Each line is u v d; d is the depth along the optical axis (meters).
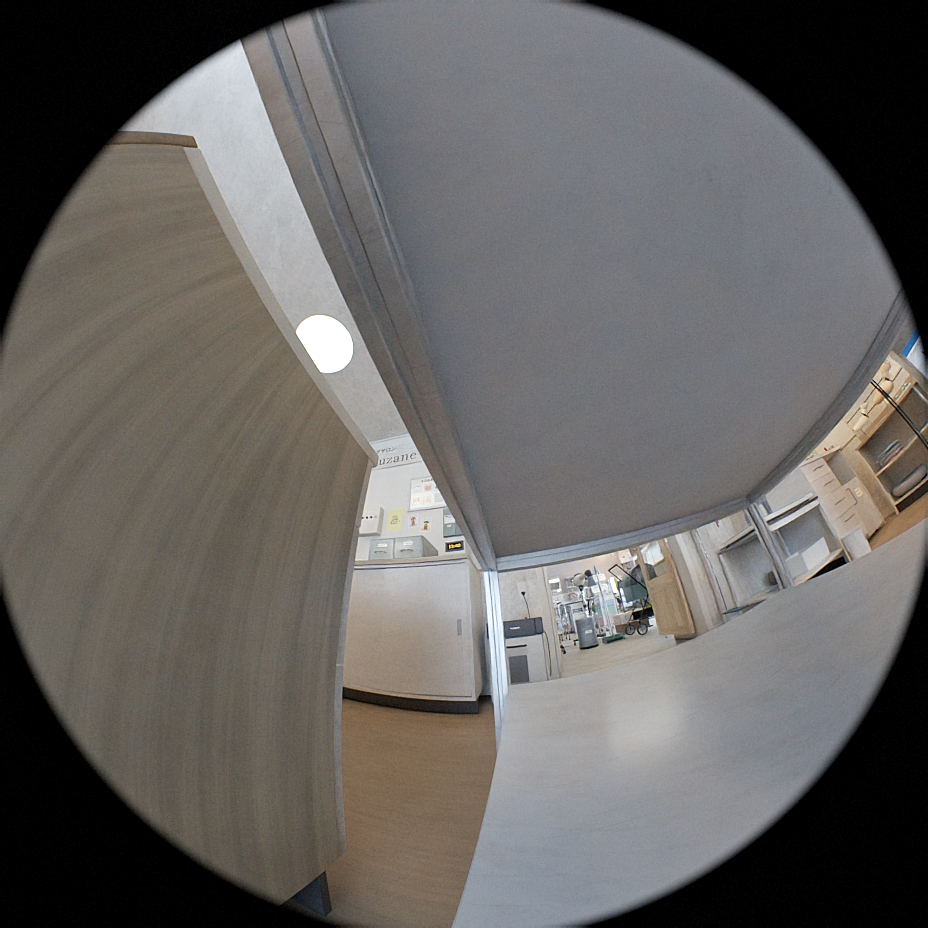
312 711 0.171
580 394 0.294
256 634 0.155
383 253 0.131
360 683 0.973
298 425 0.278
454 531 1.881
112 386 0.067
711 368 0.243
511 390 0.289
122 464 0.077
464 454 0.372
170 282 0.096
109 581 0.053
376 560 1.388
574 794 0.098
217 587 0.135
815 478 0.738
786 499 0.970
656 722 0.174
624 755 0.133
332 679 0.221
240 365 0.189
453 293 0.197
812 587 0.249
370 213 0.108
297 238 1.105
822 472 0.722
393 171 0.109
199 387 0.143
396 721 0.718
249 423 0.201
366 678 0.989
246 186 0.697
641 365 0.254
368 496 2.317
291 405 0.268
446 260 0.173
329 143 0.065
